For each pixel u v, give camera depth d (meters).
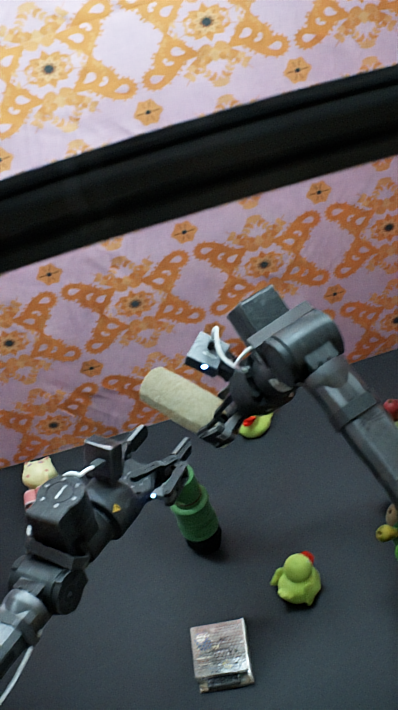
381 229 1.364
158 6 1.035
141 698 1.177
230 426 1.022
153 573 1.337
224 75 1.123
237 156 0.218
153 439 1.546
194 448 1.509
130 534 1.404
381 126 0.225
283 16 1.076
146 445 1.540
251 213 1.293
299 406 1.523
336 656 1.158
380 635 1.165
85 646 1.263
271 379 0.950
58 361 1.422
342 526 1.319
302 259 1.375
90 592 1.335
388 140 0.224
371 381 1.525
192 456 1.497
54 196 0.217
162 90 1.121
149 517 1.421
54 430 1.535
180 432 1.544
